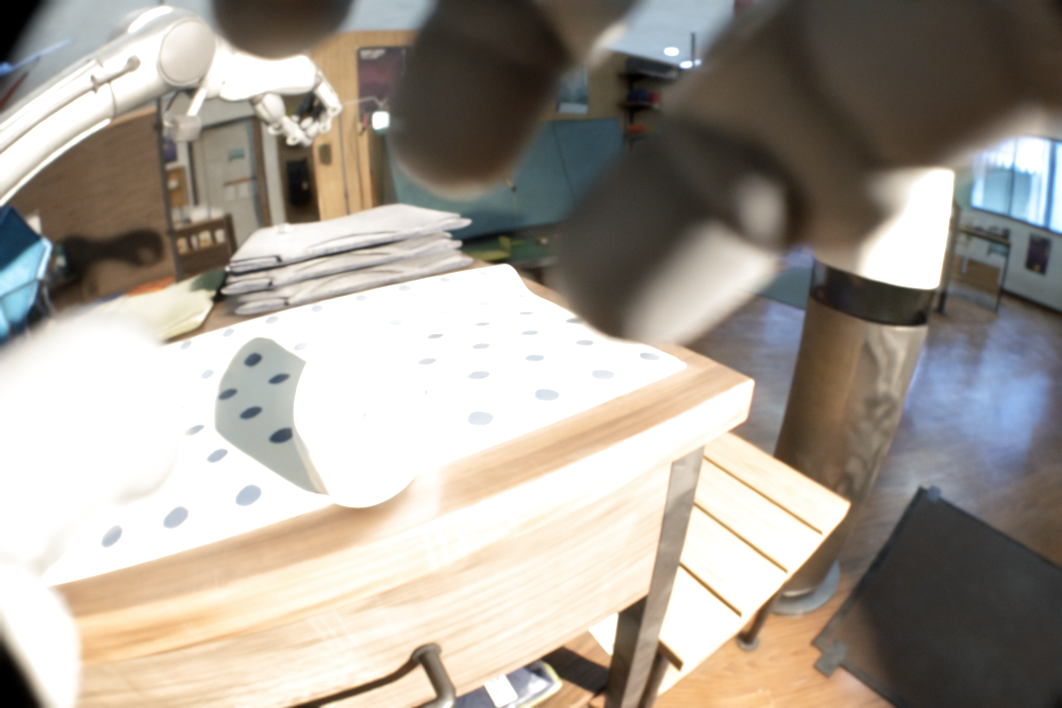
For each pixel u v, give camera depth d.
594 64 3.370
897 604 0.749
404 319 0.299
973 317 2.663
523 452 0.169
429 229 0.414
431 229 0.415
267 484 0.143
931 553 0.854
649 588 0.273
